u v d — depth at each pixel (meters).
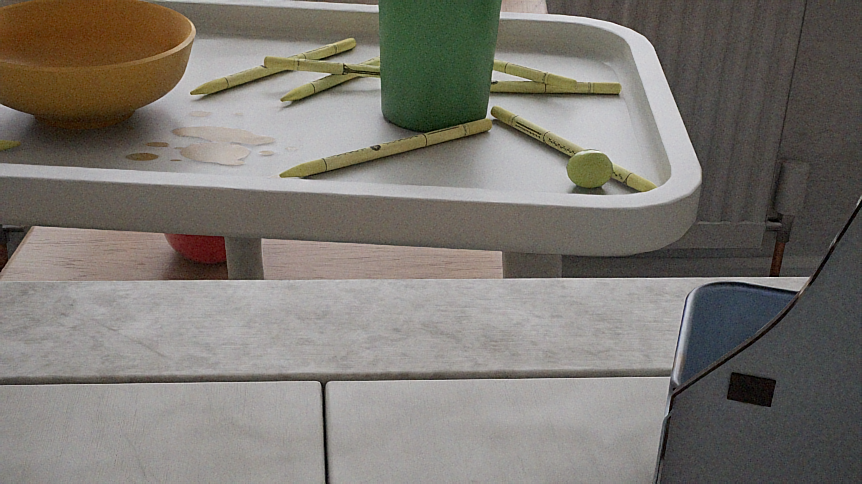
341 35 0.781
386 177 0.602
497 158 0.628
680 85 1.780
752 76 1.783
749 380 0.299
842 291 0.284
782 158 1.944
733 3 1.730
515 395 0.418
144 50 0.685
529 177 0.610
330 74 0.705
